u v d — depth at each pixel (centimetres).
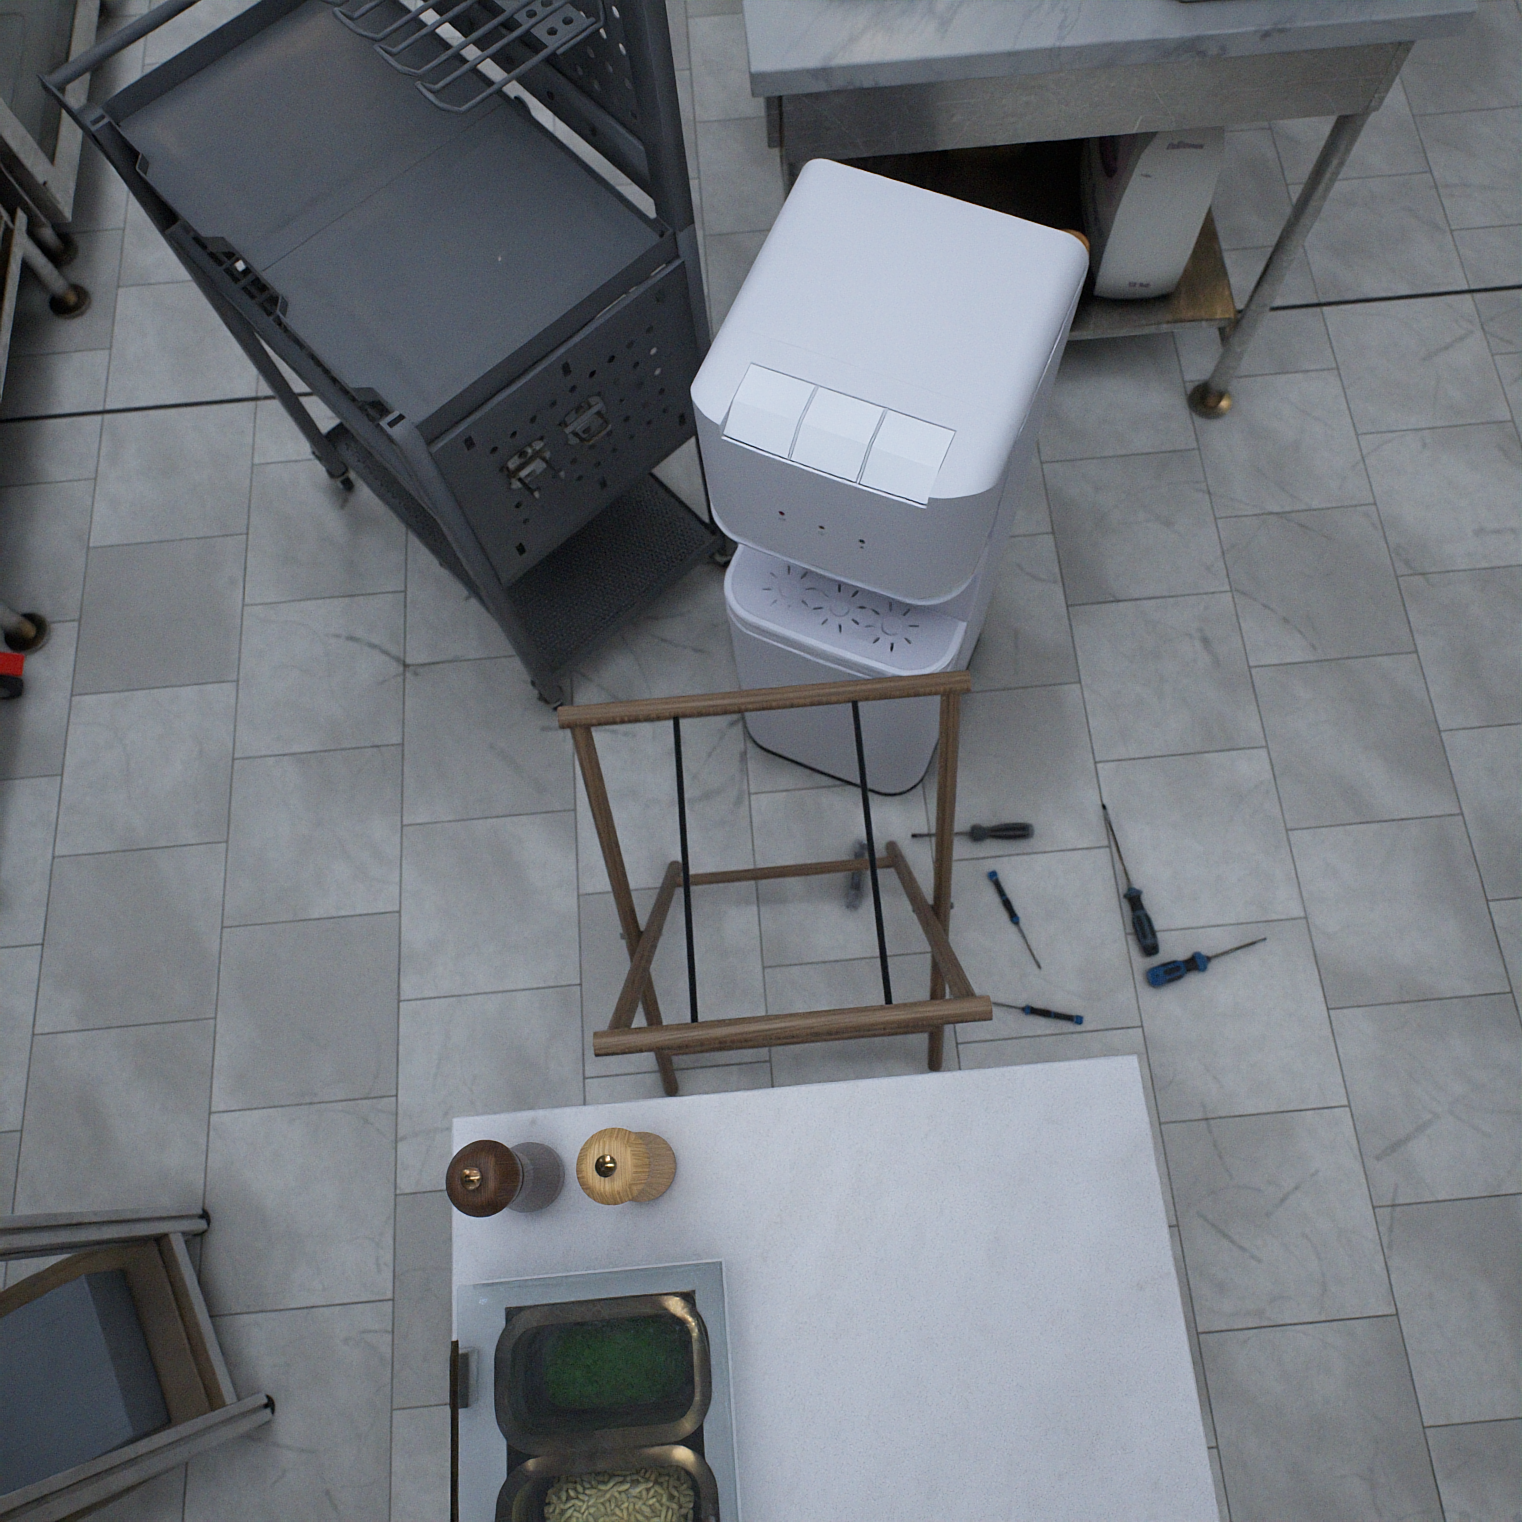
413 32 157.0
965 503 118.8
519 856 208.9
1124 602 221.9
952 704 138.2
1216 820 208.2
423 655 221.6
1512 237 246.3
